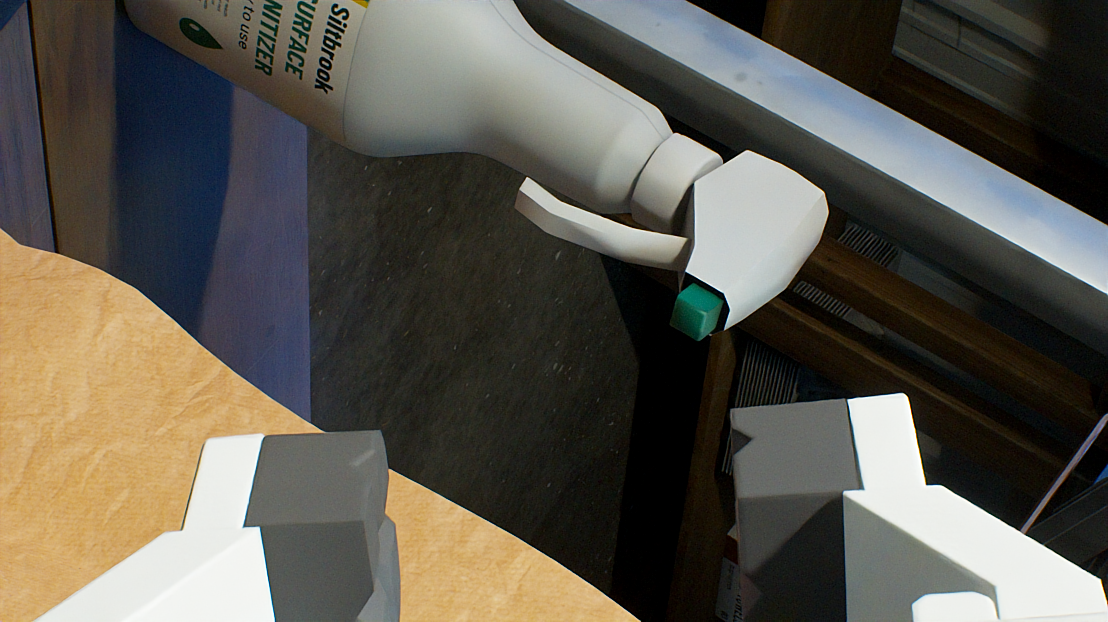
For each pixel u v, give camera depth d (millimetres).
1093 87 3647
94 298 834
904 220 1118
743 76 1138
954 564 193
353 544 209
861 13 3570
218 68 1005
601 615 772
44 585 773
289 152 1201
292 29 968
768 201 928
